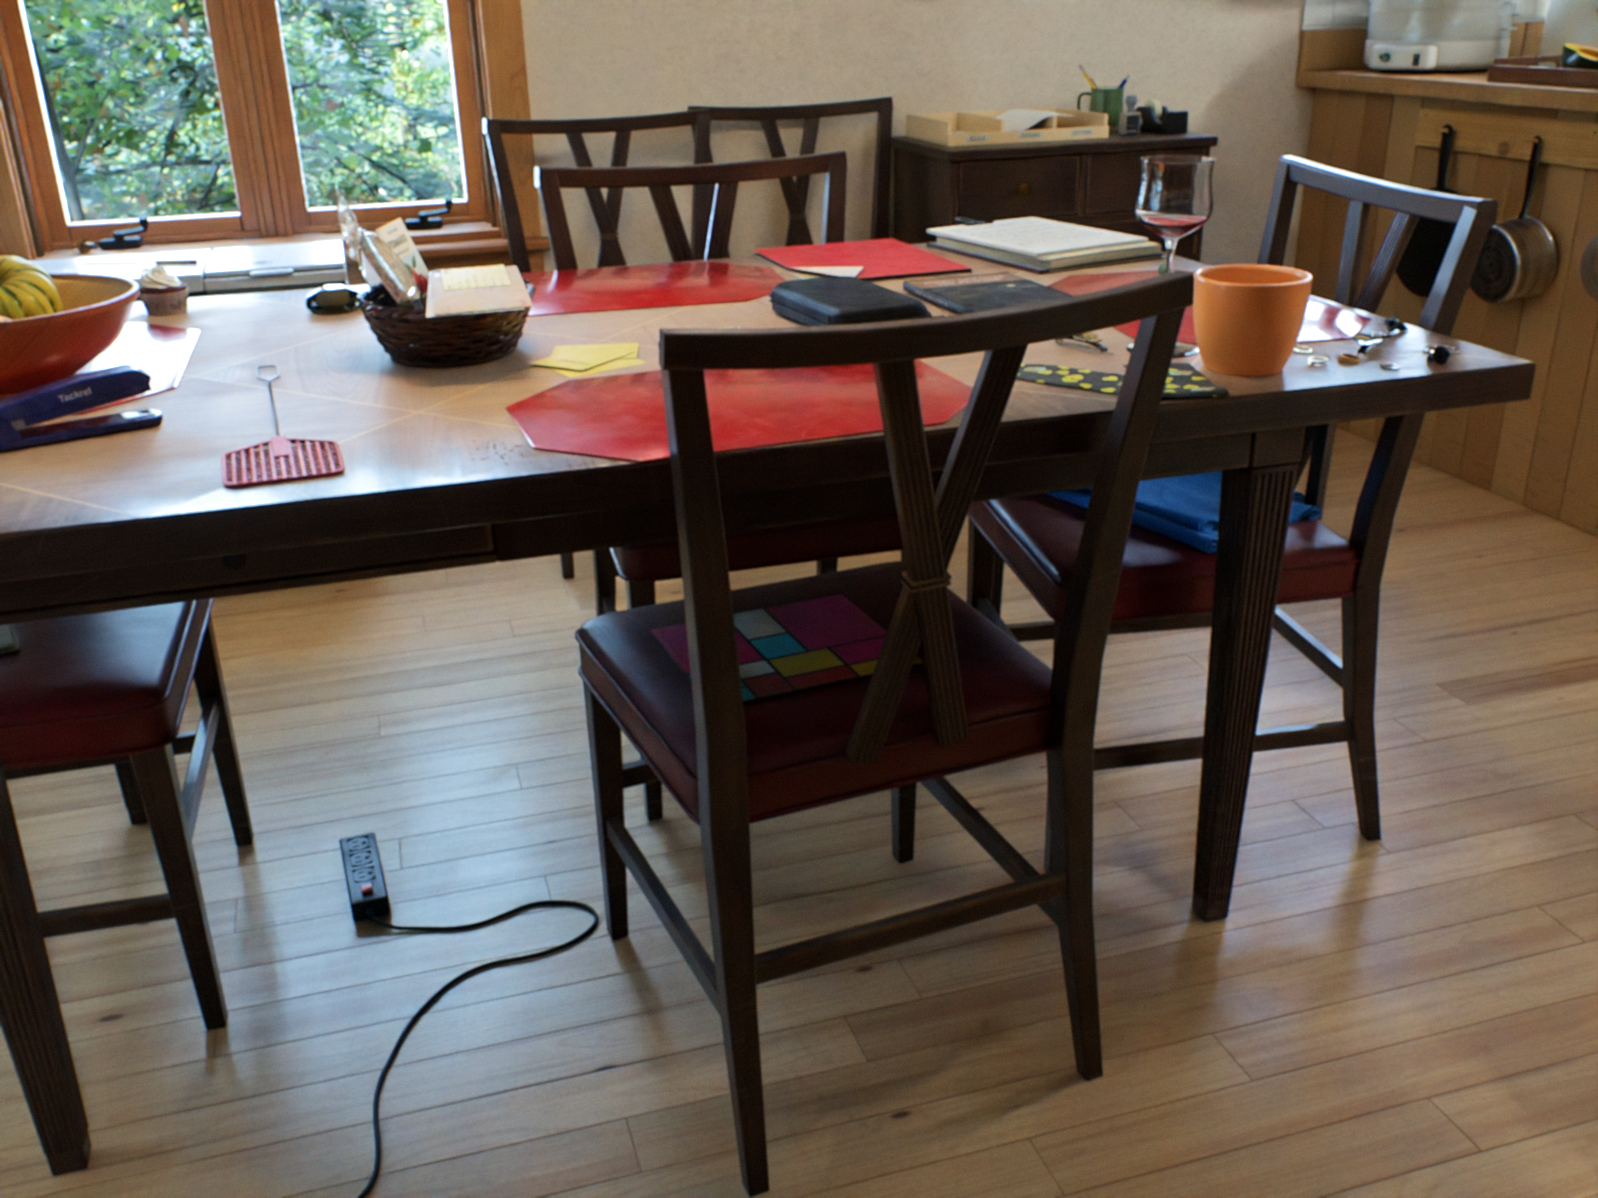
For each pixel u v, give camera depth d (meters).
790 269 2.142
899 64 3.464
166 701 1.574
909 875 1.989
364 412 1.460
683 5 3.268
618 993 1.768
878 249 2.251
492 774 2.272
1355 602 1.884
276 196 3.267
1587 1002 1.713
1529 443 3.264
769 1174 1.493
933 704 1.405
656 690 1.518
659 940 1.865
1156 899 1.924
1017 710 1.488
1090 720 1.497
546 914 1.924
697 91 3.348
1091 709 1.491
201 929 1.665
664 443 1.328
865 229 3.592
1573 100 2.949
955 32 3.475
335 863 2.048
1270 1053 1.644
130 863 2.060
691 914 1.916
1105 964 1.800
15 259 1.594
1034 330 1.216
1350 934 1.845
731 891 1.384
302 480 1.257
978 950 1.831
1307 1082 1.600
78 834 2.135
